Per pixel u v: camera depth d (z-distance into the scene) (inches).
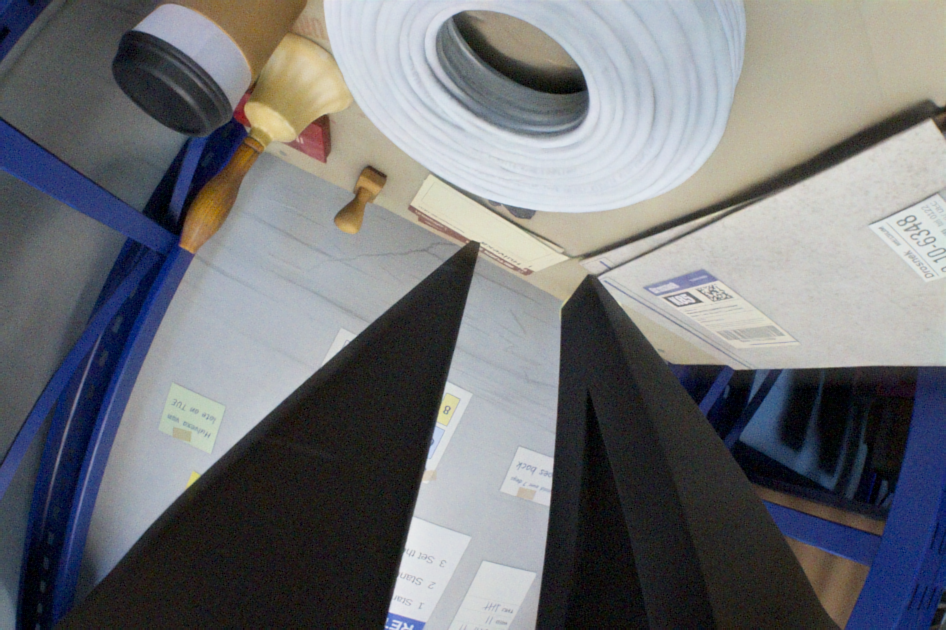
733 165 6.69
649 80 3.96
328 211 21.34
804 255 6.89
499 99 6.75
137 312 16.25
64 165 7.87
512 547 21.80
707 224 8.35
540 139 6.35
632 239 11.40
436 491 21.23
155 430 18.29
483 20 6.28
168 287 15.86
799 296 8.24
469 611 20.84
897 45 2.69
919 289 5.24
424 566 20.61
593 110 4.95
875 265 5.68
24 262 16.91
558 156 6.28
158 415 18.42
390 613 19.91
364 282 21.44
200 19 4.63
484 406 22.20
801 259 7.06
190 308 19.32
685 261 9.89
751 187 6.92
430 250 22.33
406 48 5.29
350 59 5.73
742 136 5.93
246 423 19.48
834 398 29.55
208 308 19.55
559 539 2.17
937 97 2.76
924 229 4.12
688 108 4.04
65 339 17.38
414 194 15.46
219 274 19.82
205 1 4.59
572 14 3.51
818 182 5.15
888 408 17.79
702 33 3.03
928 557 5.59
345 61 5.91
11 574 14.42
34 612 12.63
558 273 16.70
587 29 3.62
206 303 19.54
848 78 3.64
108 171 18.62
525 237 14.42
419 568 20.54
